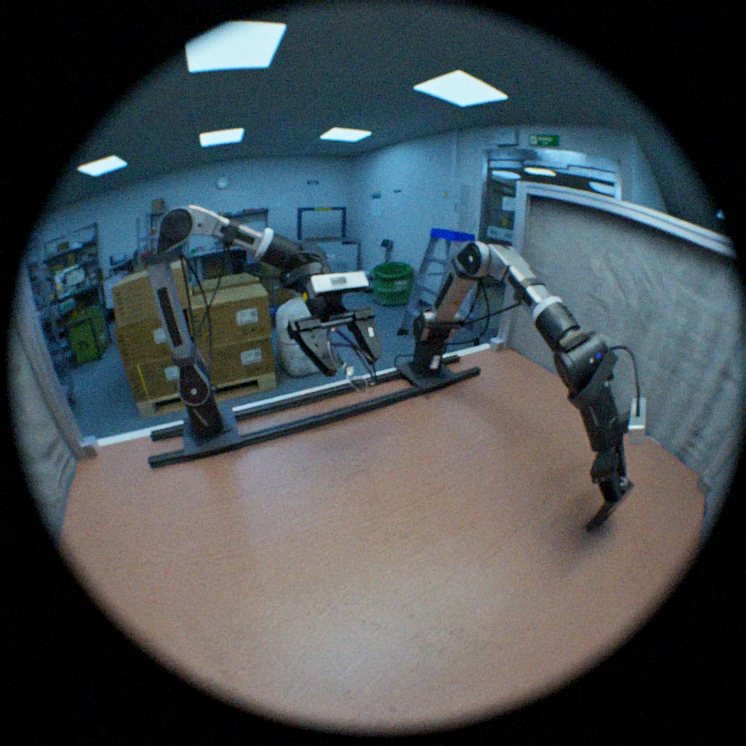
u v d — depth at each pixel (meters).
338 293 0.447
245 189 4.493
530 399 0.754
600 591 0.251
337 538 0.400
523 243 0.846
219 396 2.088
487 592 0.308
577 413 0.694
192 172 3.746
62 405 0.339
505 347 1.025
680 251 0.394
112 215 3.150
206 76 0.987
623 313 0.623
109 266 3.567
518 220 0.825
